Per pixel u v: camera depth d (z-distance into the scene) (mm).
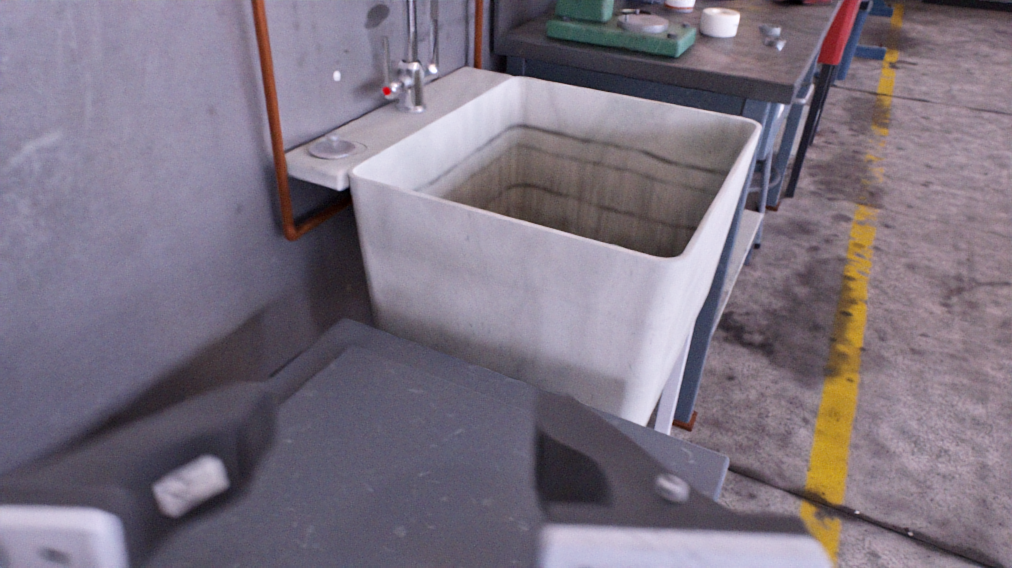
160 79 830
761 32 1621
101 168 794
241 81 940
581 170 1429
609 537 109
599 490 148
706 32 1582
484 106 1325
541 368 1007
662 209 1386
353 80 1152
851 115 3915
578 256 874
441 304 1034
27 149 716
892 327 2225
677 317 964
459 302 1014
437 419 840
